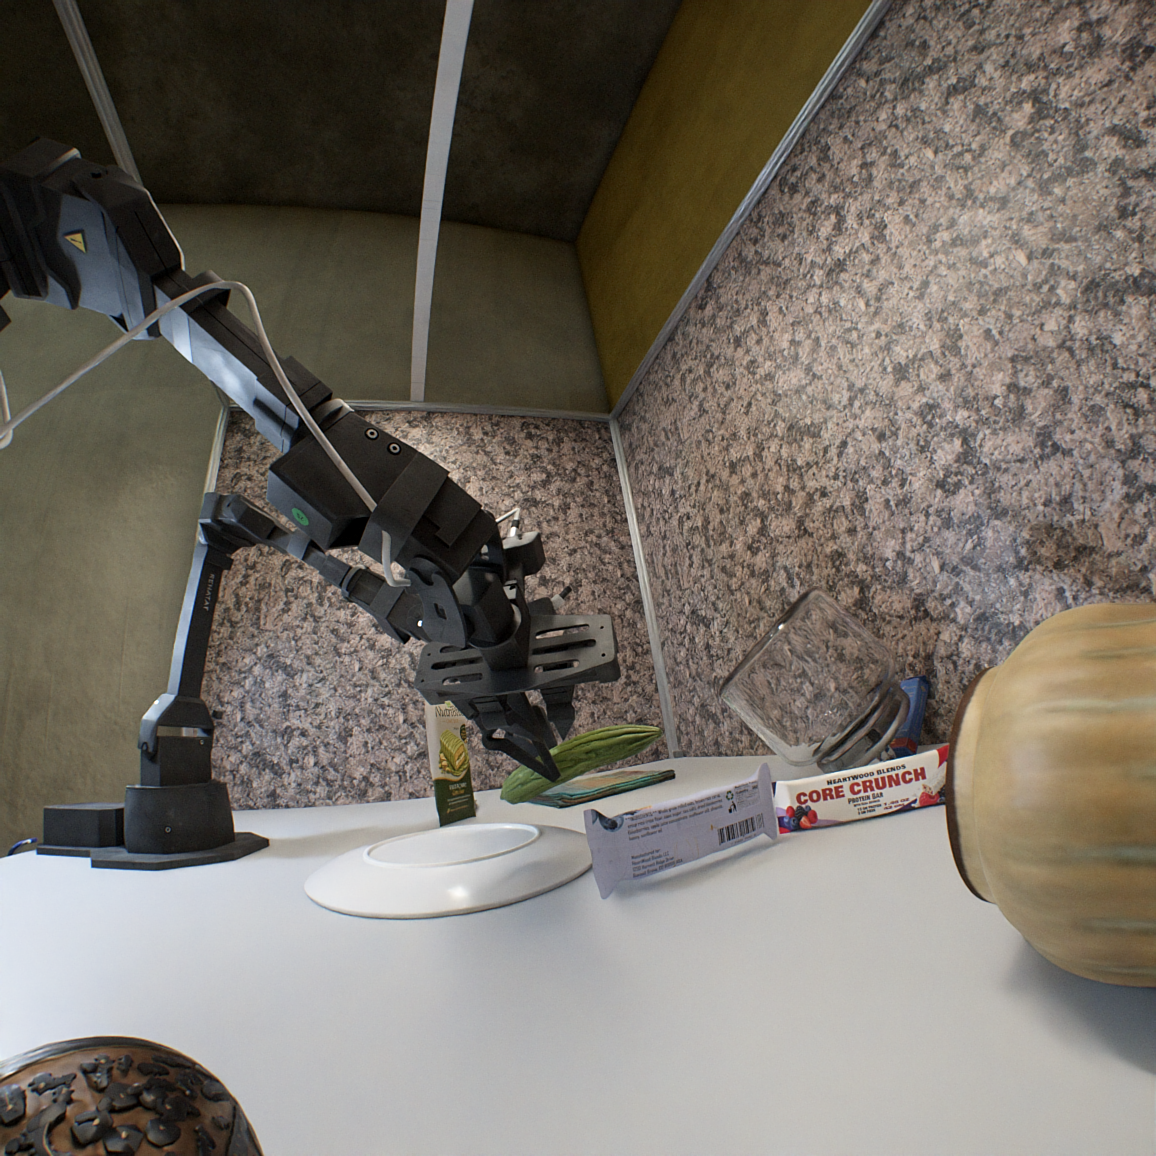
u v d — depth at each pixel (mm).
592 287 1793
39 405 158
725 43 903
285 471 207
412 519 229
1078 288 332
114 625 886
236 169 1285
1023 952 112
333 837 542
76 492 927
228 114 1098
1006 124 351
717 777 710
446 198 1653
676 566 1151
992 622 460
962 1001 102
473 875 304
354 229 1566
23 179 134
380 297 1493
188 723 471
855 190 571
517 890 293
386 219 1642
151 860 344
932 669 535
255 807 812
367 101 1211
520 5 1018
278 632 949
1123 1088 54
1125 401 311
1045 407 387
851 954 151
